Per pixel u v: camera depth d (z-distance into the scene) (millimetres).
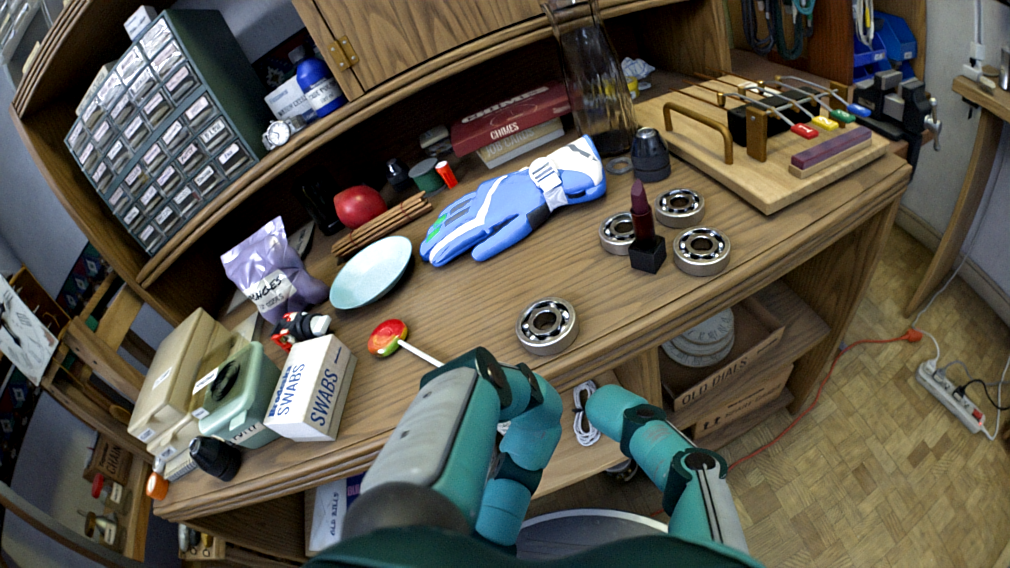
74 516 341
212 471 263
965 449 401
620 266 306
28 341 195
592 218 364
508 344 290
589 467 481
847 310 436
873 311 767
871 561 400
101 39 219
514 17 370
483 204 387
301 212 694
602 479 796
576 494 791
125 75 248
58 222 436
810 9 346
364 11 318
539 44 618
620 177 399
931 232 742
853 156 265
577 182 354
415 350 308
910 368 616
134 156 315
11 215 311
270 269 382
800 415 699
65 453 413
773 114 278
